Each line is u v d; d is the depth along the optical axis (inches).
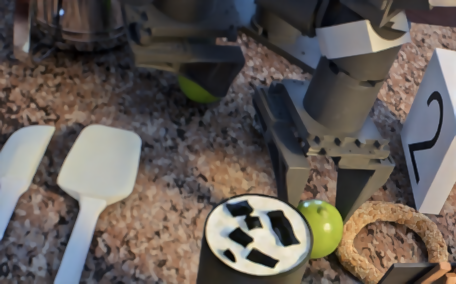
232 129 28.59
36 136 24.33
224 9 25.29
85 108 26.60
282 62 32.75
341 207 25.51
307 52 33.27
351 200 25.02
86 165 24.14
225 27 24.81
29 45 25.44
